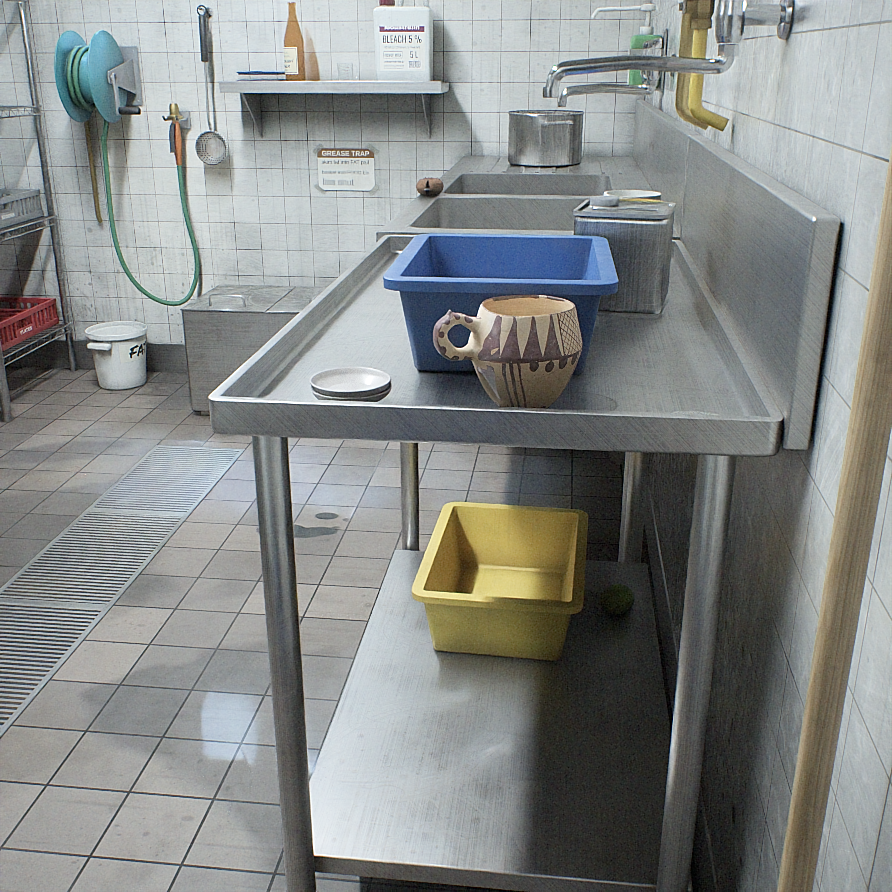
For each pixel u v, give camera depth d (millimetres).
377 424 997
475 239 1421
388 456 3165
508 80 3475
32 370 4053
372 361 1256
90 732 1867
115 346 3729
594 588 1968
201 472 3043
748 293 1170
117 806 1682
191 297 3905
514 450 3212
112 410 3587
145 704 1948
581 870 1283
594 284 1116
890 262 565
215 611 2277
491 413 978
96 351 3755
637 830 1350
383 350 1303
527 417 975
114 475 3025
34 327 3789
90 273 3920
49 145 3756
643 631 1819
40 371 4040
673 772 1149
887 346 581
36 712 1925
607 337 1362
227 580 2412
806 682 940
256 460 1067
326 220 3730
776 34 1211
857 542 627
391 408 989
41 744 1835
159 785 1731
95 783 1736
